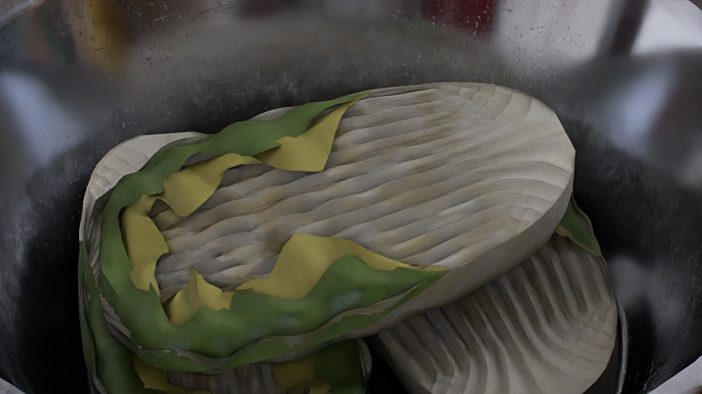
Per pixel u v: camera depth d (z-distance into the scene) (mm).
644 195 940
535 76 995
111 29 977
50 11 950
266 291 813
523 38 995
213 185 860
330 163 869
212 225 850
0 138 918
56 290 935
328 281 813
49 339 911
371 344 890
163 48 996
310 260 821
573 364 828
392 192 853
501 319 859
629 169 952
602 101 968
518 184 846
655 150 937
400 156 865
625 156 955
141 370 835
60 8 955
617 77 960
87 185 970
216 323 805
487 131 870
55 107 953
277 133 874
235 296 816
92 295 870
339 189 856
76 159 964
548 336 844
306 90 1029
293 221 847
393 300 810
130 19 983
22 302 898
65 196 956
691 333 836
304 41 1022
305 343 810
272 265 835
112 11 976
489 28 1003
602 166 969
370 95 891
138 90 991
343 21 1020
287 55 1023
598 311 849
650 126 941
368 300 810
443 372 842
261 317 806
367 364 864
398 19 1018
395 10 1017
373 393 907
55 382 891
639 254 936
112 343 845
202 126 1016
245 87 1021
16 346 863
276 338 805
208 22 1005
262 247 840
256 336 806
